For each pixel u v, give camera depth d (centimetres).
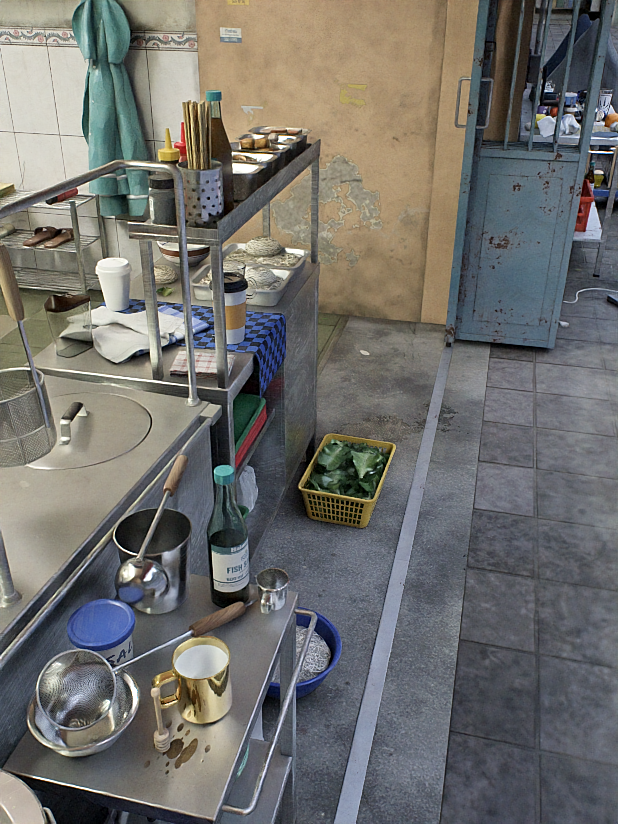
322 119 363.6
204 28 357.1
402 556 240.5
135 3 359.1
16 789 89.6
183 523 133.7
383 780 175.1
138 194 385.6
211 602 134.2
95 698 107.9
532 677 200.9
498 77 338.3
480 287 358.9
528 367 355.5
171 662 110.9
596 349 372.7
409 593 227.0
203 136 154.9
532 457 290.5
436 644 210.1
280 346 211.2
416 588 228.9
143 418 163.8
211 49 360.7
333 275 398.0
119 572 122.6
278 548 244.0
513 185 335.0
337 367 353.8
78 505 137.6
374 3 336.2
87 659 110.1
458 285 355.4
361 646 209.3
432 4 331.3
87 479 144.5
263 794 146.5
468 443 298.4
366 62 347.8
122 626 118.6
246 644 126.0
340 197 378.5
